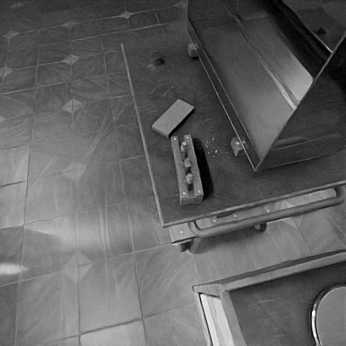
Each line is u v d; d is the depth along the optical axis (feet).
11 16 7.513
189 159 1.708
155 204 4.050
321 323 0.940
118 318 3.237
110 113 5.175
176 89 2.343
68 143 4.814
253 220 1.733
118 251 3.687
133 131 4.887
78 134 4.932
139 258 3.618
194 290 2.857
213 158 1.916
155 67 2.530
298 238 3.648
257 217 1.745
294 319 0.983
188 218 1.688
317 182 1.763
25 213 4.095
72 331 3.188
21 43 6.720
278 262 3.491
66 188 4.294
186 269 3.507
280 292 1.035
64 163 4.572
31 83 5.817
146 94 2.328
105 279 3.493
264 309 1.006
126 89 5.537
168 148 1.988
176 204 1.732
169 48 2.686
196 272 3.485
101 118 5.114
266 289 1.043
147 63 2.570
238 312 1.005
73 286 3.468
